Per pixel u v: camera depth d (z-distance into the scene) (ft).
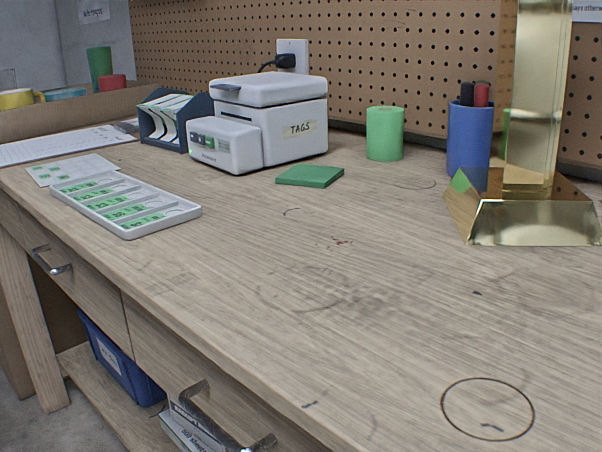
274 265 1.654
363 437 0.967
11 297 4.612
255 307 1.423
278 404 1.114
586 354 1.158
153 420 4.235
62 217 2.118
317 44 3.199
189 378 1.711
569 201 1.692
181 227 1.971
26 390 5.368
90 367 4.909
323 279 1.558
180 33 4.286
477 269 1.579
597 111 2.107
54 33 6.816
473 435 0.954
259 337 1.291
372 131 2.680
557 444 0.913
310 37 3.223
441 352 1.204
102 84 4.188
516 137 1.719
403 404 1.047
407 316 1.354
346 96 3.157
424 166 2.615
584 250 1.668
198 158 2.755
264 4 3.435
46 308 5.315
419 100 2.780
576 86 2.142
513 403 1.027
